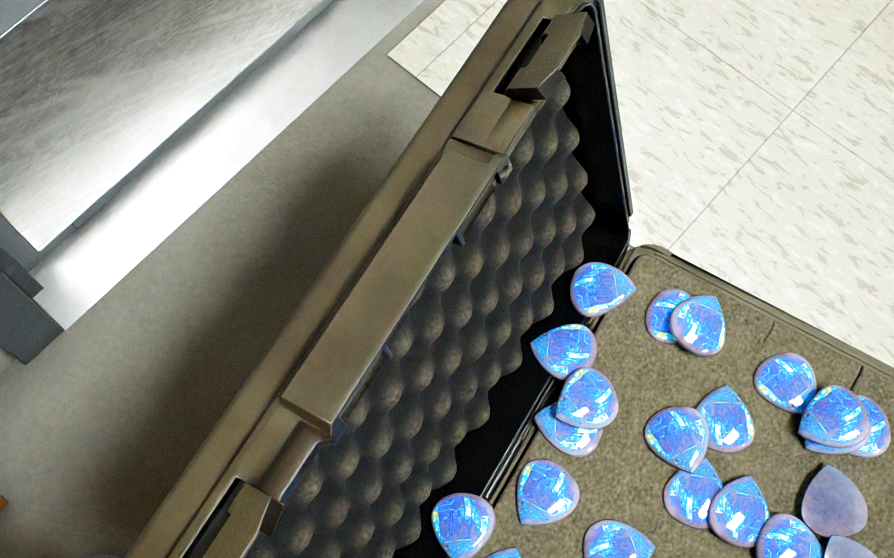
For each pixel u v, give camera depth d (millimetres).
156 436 928
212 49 964
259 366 561
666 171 1017
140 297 975
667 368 850
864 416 809
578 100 745
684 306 851
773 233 993
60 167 902
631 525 805
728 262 983
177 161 1021
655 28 1077
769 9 1085
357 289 549
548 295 862
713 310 854
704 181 1013
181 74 951
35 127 842
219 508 521
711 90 1050
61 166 902
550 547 799
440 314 695
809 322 961
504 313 798
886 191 1009
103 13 816
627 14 1083
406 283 544
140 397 941
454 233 552
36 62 794
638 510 809
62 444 926
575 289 872
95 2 801
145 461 920
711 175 1016
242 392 556
